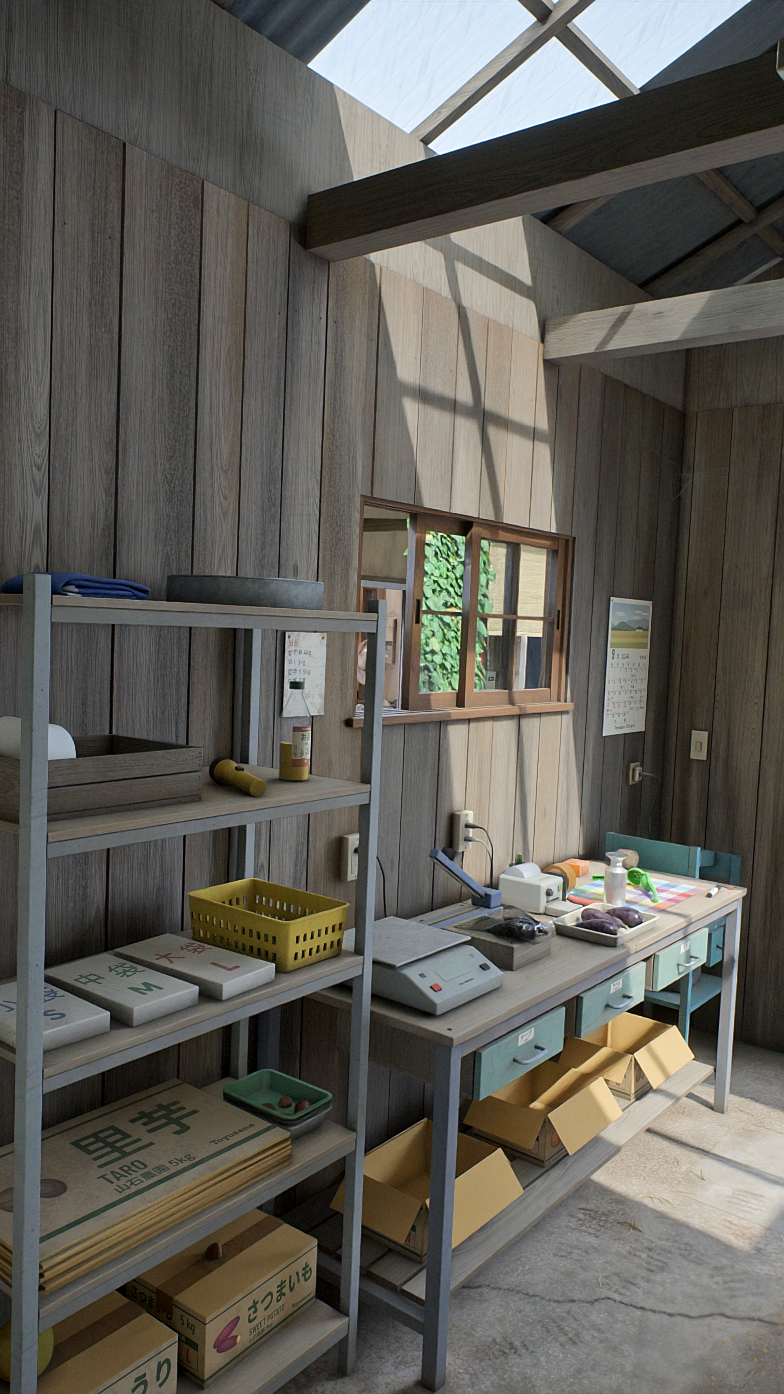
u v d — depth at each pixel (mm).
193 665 2297
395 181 2300
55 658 2024
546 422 3430
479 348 3081
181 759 1841
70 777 1660
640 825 4275
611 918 2952
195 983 1929
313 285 2512
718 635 4262
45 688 1532
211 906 2169
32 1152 1577
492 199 2145
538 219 3406
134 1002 1779
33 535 1962
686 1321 2490
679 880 3628
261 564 2444
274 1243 2255
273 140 2383
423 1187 2737
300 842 2631
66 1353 1893
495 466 3207
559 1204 2977
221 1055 2463
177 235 2170
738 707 4211
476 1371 2294
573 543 3657
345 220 2393
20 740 1689
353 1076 2220
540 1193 2739
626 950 2806
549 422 3446
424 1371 2238
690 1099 3691
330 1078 2792
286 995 2009
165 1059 2326
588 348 3271
